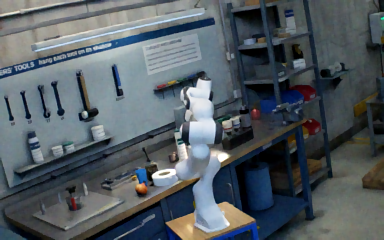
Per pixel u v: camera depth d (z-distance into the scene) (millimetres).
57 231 2576
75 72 3296
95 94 3416
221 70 4313
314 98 4699
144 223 2848
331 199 4425
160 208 2933
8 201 2986
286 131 3764
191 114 2907
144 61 3714
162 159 3548
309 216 4108
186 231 2735
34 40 3091
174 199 3010
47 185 3187
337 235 3746
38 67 3097
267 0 4267
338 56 5804
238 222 2720
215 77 4262
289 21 5058
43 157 3140
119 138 3570
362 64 6275
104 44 3455
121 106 3576
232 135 3540
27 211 2973
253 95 4666
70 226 2585
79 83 3321
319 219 4088
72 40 3028
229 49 4377
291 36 4435
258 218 3961
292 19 5096
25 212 2961
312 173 4806
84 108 3355
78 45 3329
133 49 3637
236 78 4489
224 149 3495
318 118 5497
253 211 4115
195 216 2780
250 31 4617
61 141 3234
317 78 4706
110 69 3498
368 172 4592
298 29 5185
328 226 3928
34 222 2765
